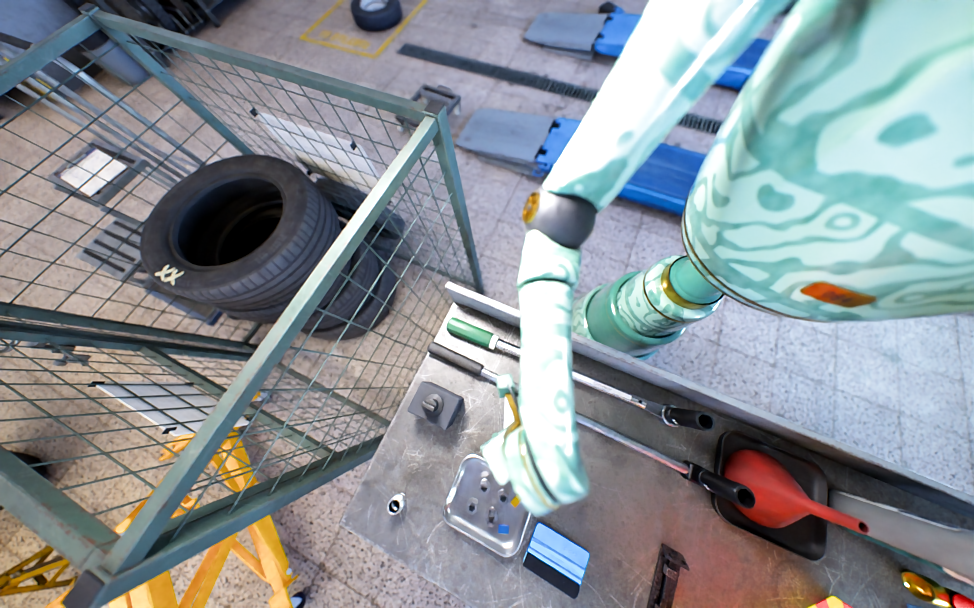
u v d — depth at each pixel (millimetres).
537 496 217
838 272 259
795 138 214
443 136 542
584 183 251
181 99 868
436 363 533
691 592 405
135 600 728
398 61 2227
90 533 320
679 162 1600
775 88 213
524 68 2142
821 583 404
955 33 147
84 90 2240
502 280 1527
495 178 1777
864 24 165
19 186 1899
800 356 1333
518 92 2050
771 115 217
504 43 2259
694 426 397
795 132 211
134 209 1793
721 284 355
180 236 928
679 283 540
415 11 2463
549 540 429
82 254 1361
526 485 219
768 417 401
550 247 282
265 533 1069
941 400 1246
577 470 229
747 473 425
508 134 1814
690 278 509
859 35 167
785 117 210
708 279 377
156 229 819
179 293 761
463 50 2246
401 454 481
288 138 870
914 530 336
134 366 1432
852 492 440
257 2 2608
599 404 498
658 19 175
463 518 442
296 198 838
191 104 883
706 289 496
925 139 175
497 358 532
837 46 176
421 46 2284
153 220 828
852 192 214
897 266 233
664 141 1835
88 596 275
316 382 1291
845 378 1292
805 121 204
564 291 280
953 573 305
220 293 759
